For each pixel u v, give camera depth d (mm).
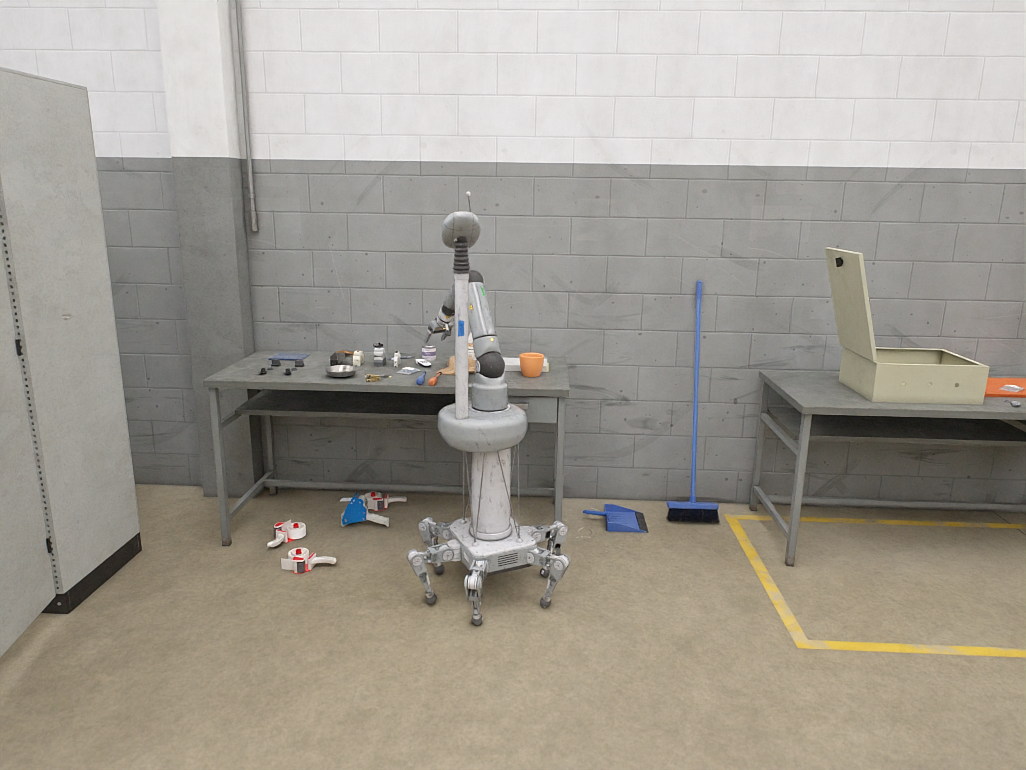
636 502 4187
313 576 3325
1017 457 4054
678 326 3964
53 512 2890
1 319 2591
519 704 2508
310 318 4049
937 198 3742
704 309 3935
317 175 3859
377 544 3638
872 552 3633
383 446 4213
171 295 4054
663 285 3914
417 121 3769
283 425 4210
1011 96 3610
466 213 2669
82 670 2651
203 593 3171
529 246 3897
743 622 3014
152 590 3188
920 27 3554
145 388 4194
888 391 3350
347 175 3851
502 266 3930
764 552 3616
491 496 3037
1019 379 3775
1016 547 3709
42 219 2784
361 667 2691
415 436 4189
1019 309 3858
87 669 2657
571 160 3780
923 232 3786
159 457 4295
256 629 2915
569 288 3942
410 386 3336
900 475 4111
